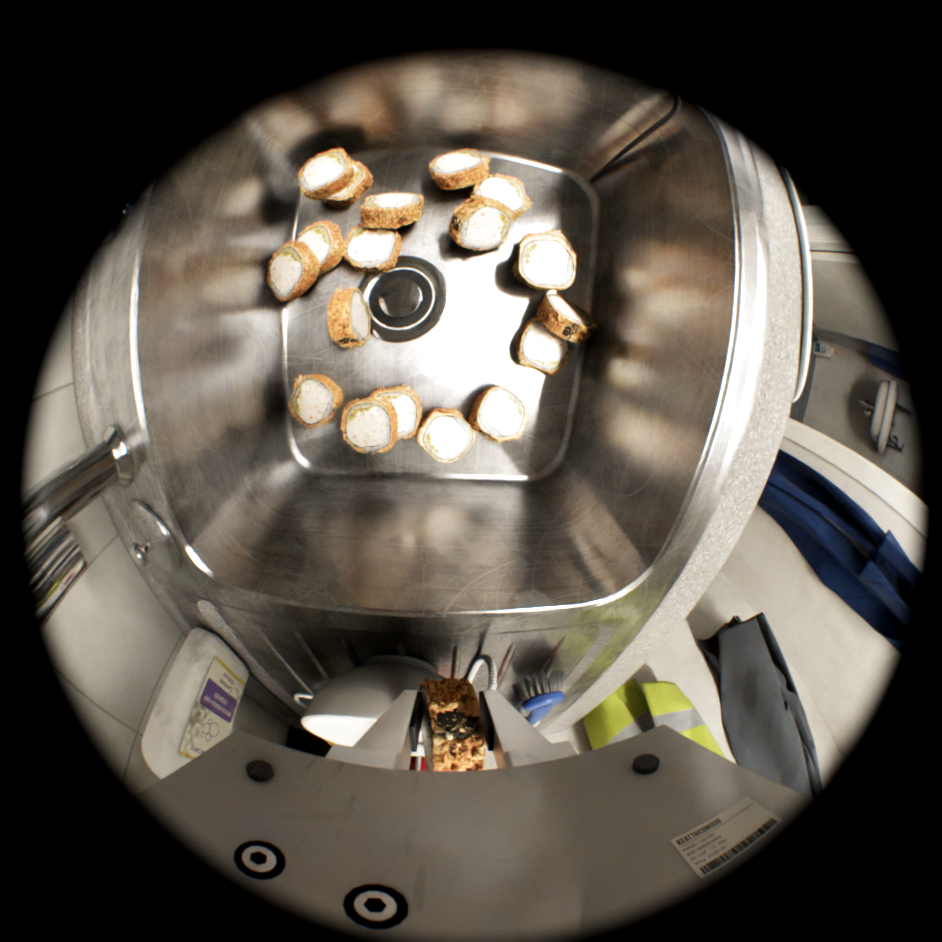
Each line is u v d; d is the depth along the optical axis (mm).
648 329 154
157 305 58
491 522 249
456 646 195
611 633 207
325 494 258
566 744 56
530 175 140
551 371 239
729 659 473
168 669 138
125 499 94
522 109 57
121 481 78
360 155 107
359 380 243
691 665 553
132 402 68
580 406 265
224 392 148
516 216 164
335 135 69
